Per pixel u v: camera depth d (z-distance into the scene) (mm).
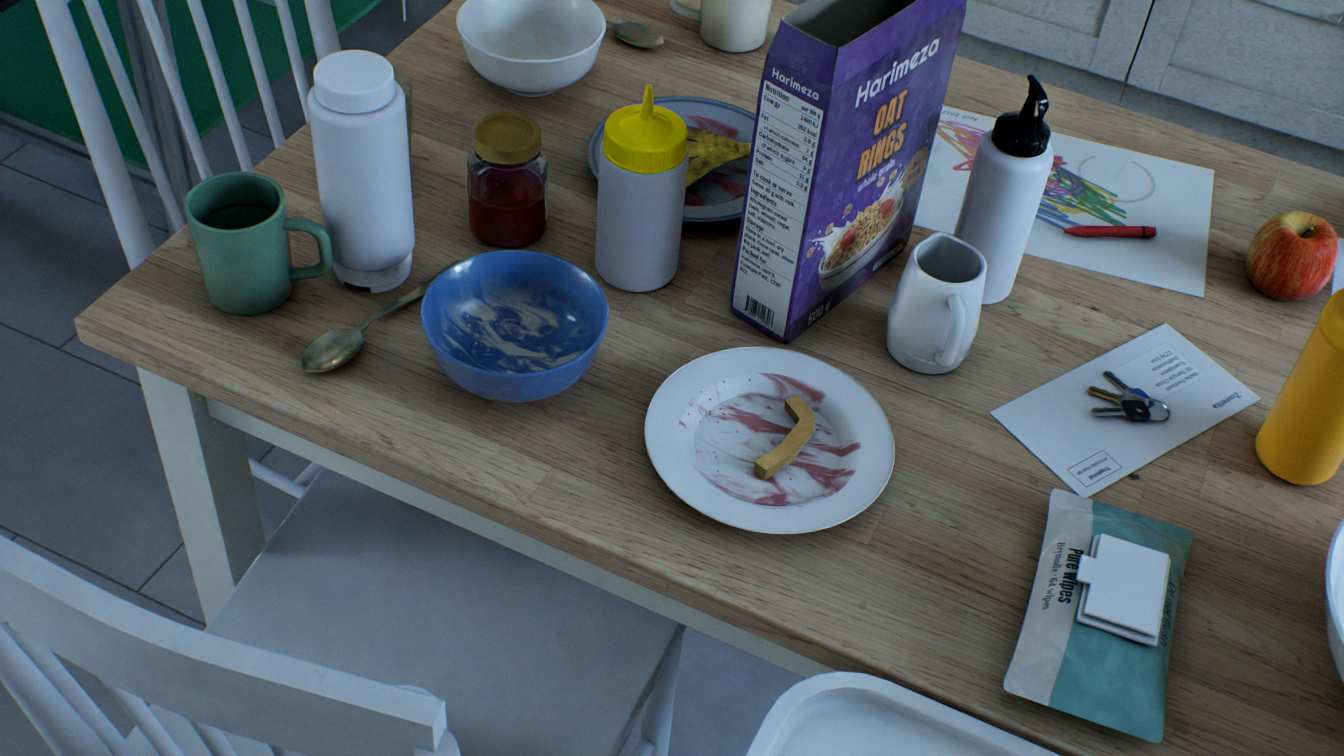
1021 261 1350
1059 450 1181
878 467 1129
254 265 1178
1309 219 1317
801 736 1003
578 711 1316
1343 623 1028
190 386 1186
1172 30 2582
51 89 2277
